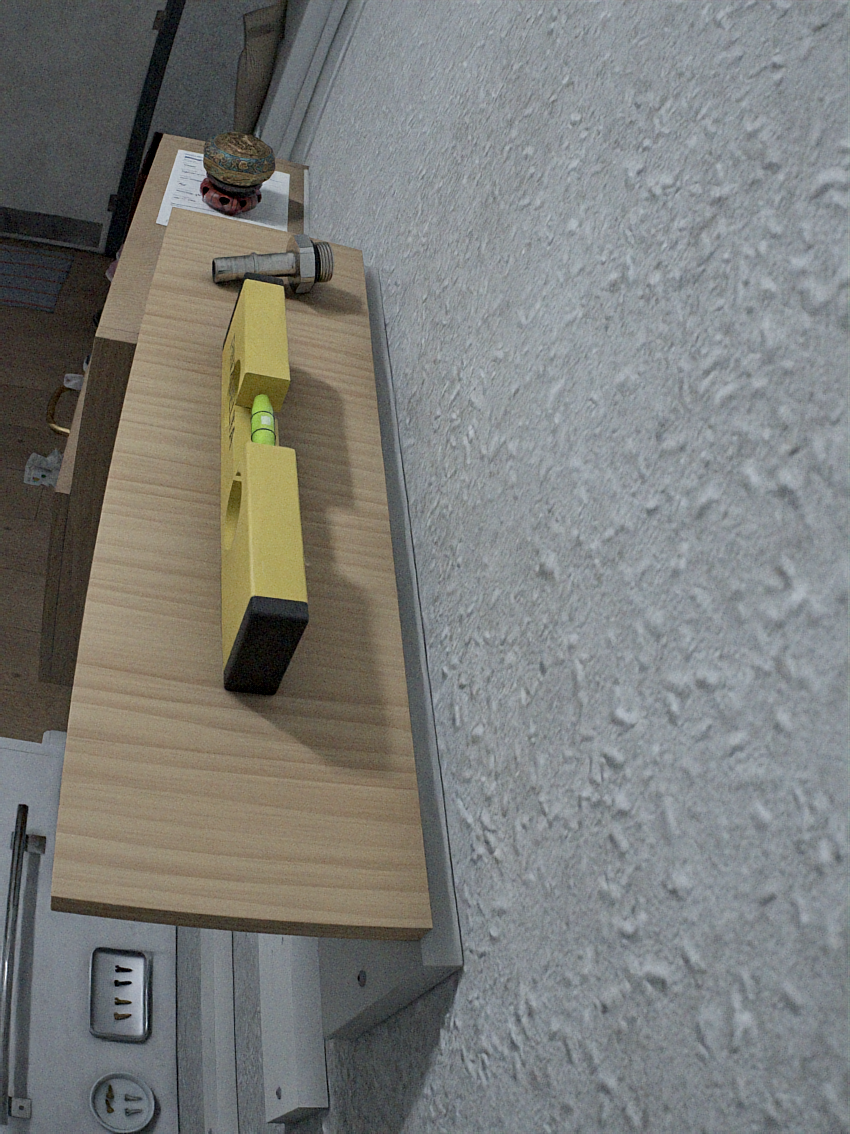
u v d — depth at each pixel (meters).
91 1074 0.949
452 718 0.397
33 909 1.056
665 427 0.276
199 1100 0.841
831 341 0.207
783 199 0.229
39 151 3.049
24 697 2.162
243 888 0.314
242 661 0.349
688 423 0.265
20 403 2.781
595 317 0.330
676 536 0.263
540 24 0.426
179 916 0.303
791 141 0.226
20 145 3.013
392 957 0.365
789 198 0.227
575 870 0.282
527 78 0.432
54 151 3.061
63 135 3.016
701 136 0.272
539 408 0.365
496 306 0.426
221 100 3.009
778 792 0.203
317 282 0.563
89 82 2.866
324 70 1.898
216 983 0.737
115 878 0.298
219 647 0.377
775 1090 0.177
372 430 0.504
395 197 0.653
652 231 0.297
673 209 0.286
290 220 1.011
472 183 0.489
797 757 0.200
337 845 0.339
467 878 0.355
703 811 0.229
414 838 0.353
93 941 1.062
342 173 0.886
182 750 0.340
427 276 0.540
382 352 0.587
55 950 1.034
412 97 0.664
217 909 0.305
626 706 0.273
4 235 3.306
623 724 0.273
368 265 0.693
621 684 0.278
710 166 0.266
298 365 0.518
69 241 3.382
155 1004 1.040
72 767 0.318
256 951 0.679
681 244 0.279
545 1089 0.269
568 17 0.391
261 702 0.368
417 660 0.433
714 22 0.268
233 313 0.483
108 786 0.319
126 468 0.421
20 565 2.402
